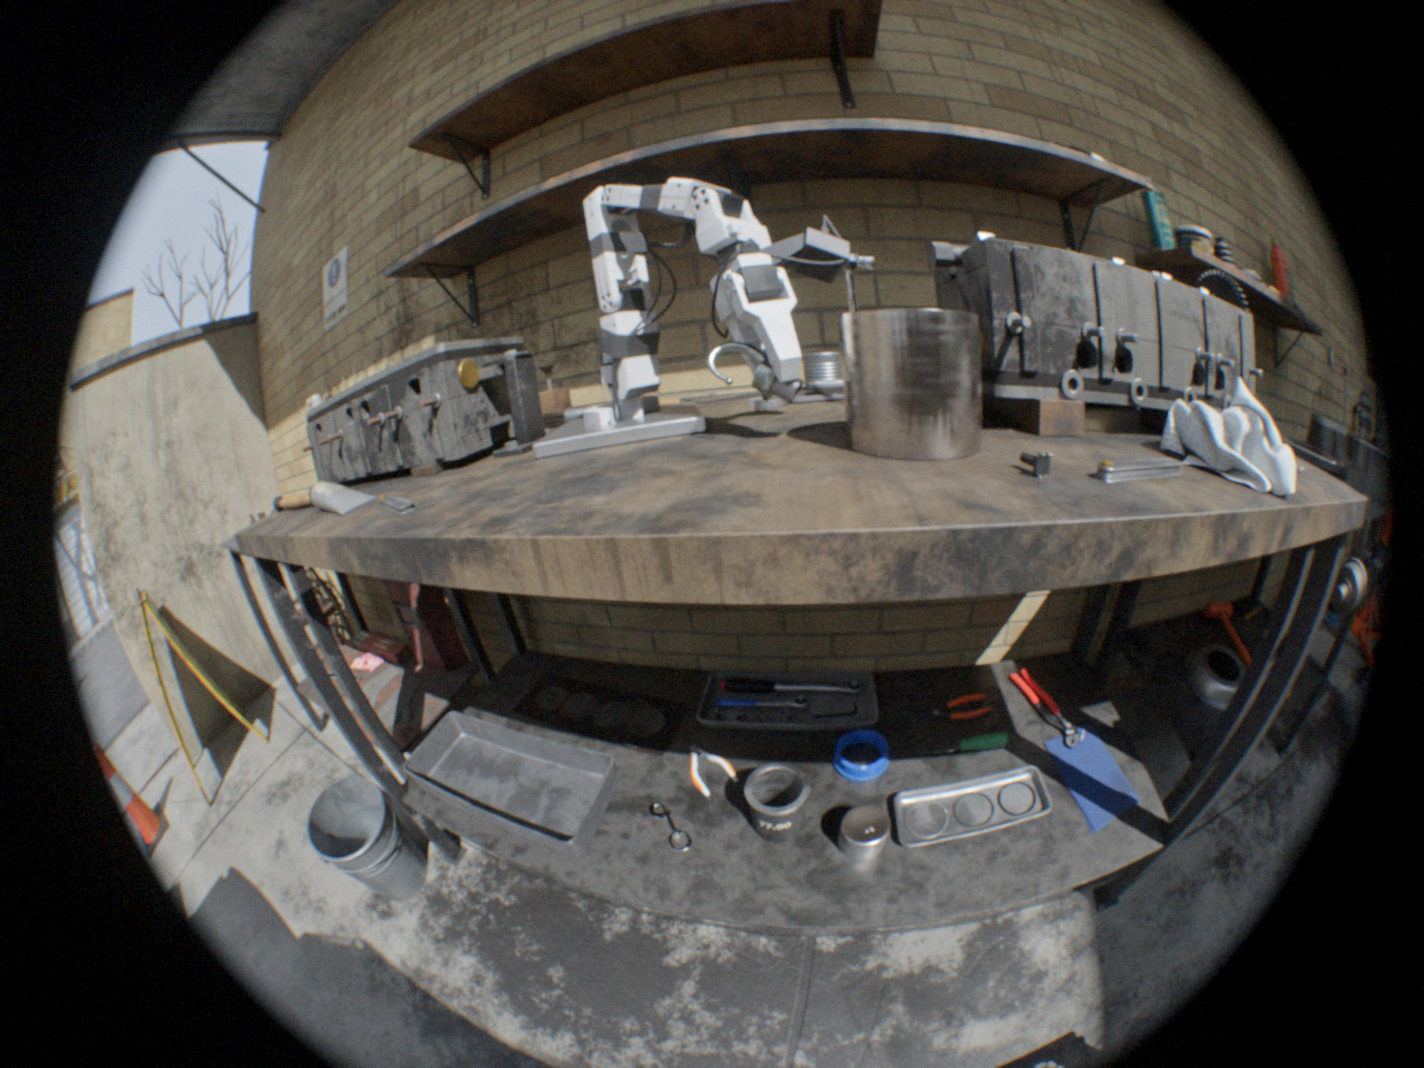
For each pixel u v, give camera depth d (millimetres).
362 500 345
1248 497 117
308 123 630
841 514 182
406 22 448
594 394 872
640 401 457
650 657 1093
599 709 906
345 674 650
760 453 302
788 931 556
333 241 842
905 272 668
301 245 867
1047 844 404
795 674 921
